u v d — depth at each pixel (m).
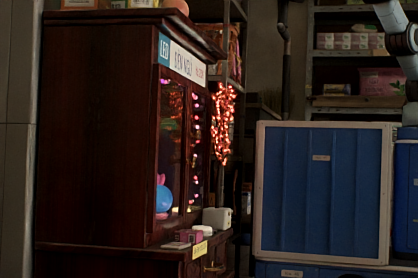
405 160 2.167
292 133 2.120
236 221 2.560
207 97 1.960
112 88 1.469
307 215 2.094
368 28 3.924
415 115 2.217
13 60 1.506
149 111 1.447
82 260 1.480
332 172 2.077
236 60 3.829
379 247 2.028
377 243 2.033
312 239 2.089
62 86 1.500
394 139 3.499
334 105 3.844
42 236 1.498
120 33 1.470
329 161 2.084
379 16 2.066
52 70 1.508
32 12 1.499
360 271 2.052
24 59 1.499
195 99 2.016
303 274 2.093
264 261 2.132
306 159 2.104
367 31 3.925
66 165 1.490
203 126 2.006
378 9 2.051
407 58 2.150
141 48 1.456
